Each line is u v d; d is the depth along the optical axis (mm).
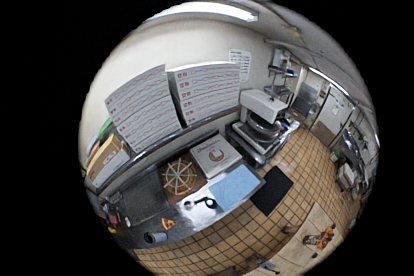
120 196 468
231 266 608
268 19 145
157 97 270
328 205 1107
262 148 981
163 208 599
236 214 1312
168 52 312
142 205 554
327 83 1350
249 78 889
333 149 2072
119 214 339
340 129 1584
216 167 856
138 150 325
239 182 818
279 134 1095
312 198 1348
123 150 262
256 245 913
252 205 1410
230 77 405
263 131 899
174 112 362
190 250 788
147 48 188
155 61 303
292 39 331
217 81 381
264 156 1021
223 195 740
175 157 922
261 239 985
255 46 588
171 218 556
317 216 516
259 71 884
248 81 914
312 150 2197
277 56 706
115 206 373
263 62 805
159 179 769
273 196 1490
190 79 302
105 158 172
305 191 1482
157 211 550
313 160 1975
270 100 801
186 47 355
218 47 470
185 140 933
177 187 731
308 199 1354
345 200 931
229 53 556
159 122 342
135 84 169
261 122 937
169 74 325
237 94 507
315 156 2058
